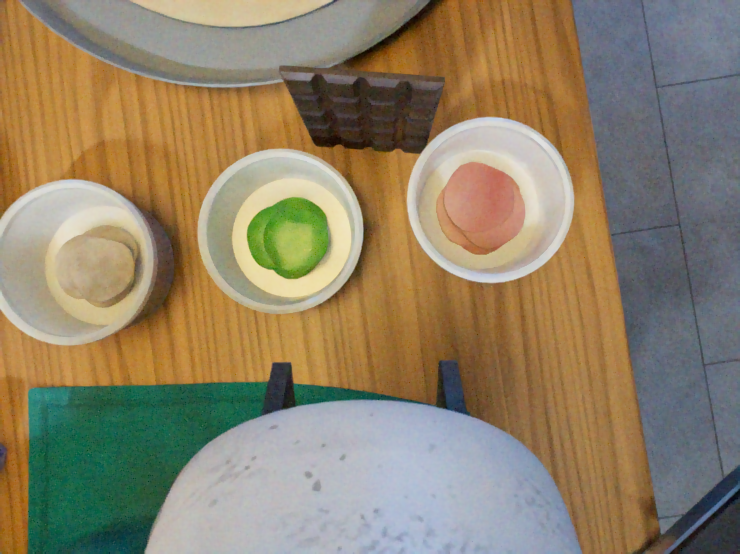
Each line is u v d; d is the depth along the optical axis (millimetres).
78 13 374
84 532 359
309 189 363
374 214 369
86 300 360
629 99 1287
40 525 362
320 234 342
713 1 1294
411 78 251
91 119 374
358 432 96
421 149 356
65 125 374
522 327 365
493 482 93
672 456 1254
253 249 347
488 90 372
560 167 322
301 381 366
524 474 99
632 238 1275
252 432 102
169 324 368
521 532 87
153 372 367
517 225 352
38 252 357
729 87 1286
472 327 366
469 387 364
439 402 134
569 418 363
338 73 251
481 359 365
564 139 370
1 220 325
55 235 364
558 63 372
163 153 373
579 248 367
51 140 374
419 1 371
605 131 1285
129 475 363
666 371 1262
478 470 94
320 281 361
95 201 353
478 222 350
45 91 375
